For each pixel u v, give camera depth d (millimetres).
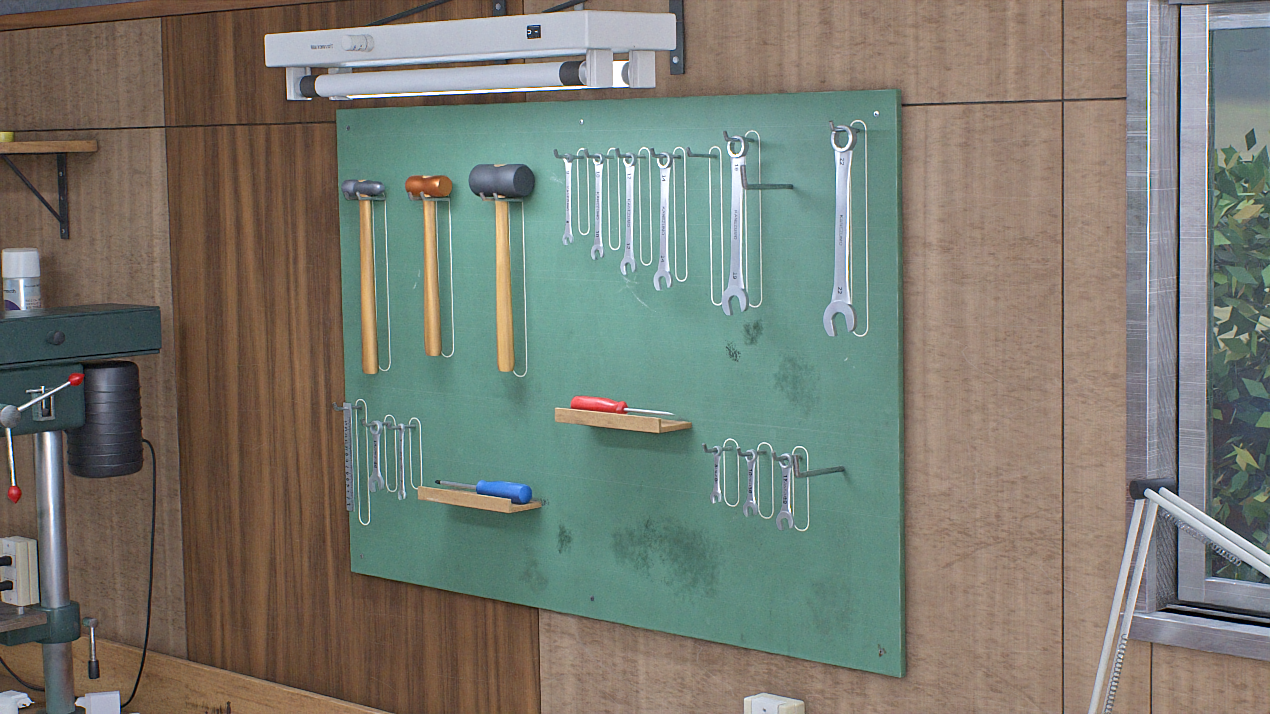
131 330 3705
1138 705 2557
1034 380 2619
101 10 3914
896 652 2779
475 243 3261
